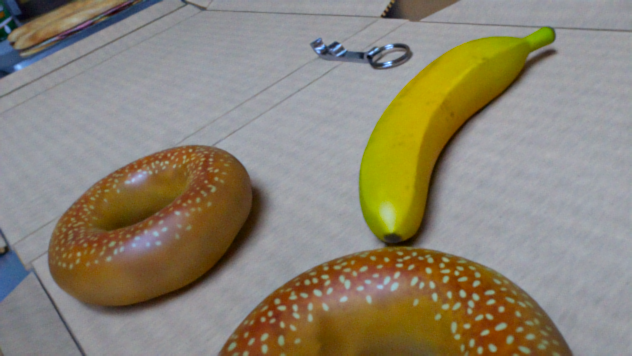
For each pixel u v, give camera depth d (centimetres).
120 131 44.7
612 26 32.6
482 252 21.1
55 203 37.1
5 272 32.1
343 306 17.0
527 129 26.8
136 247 23.1
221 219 24.4
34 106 59.7
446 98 26.6
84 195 28.6
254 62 48.4
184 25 69.1
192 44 60.2
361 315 16.9
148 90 51.5
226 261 25.7
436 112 25.8
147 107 47.5
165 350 22.1
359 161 29.3
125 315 24.8
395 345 17.2
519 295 15.1
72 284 24.0
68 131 48.9
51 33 80.8
